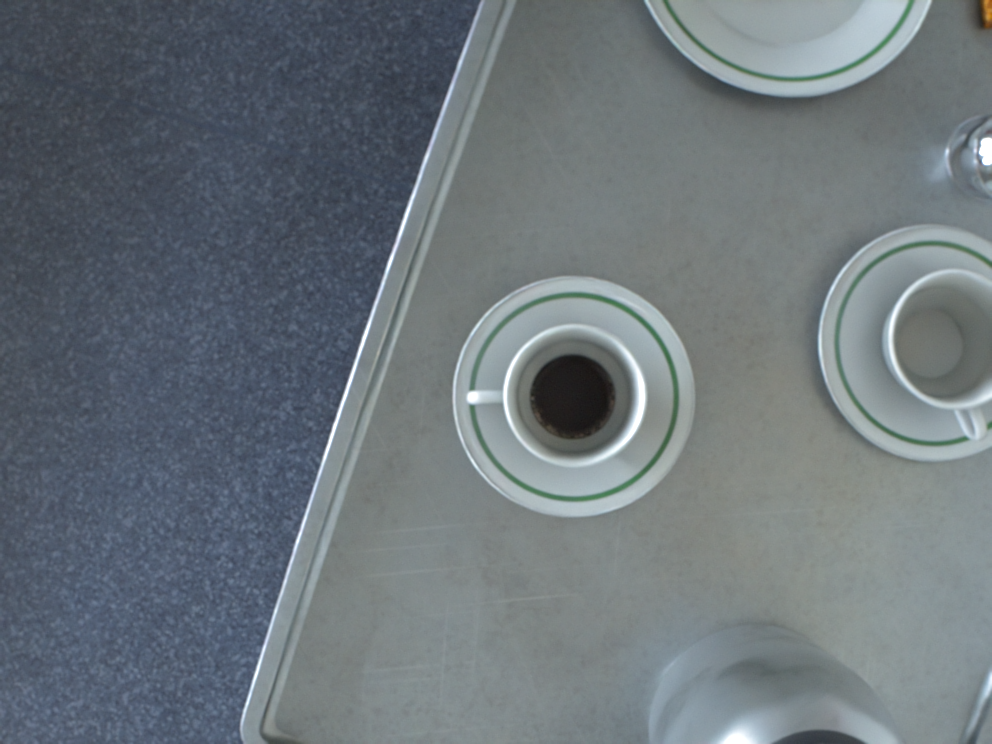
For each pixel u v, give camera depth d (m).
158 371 1.695
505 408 0.816
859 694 0.751
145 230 1.655
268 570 1.752
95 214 1.650
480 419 0.868
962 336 0.860
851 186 0.849
